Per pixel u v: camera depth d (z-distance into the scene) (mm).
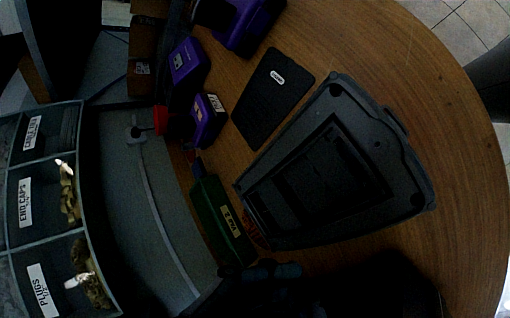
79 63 303
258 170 122
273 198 116
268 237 133
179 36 670
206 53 256
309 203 109
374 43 72
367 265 111
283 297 64
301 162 108
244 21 118
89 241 141
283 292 66
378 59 75
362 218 64
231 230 277
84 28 255
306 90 132
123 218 292
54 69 149
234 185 150
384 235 97
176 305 249
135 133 389
